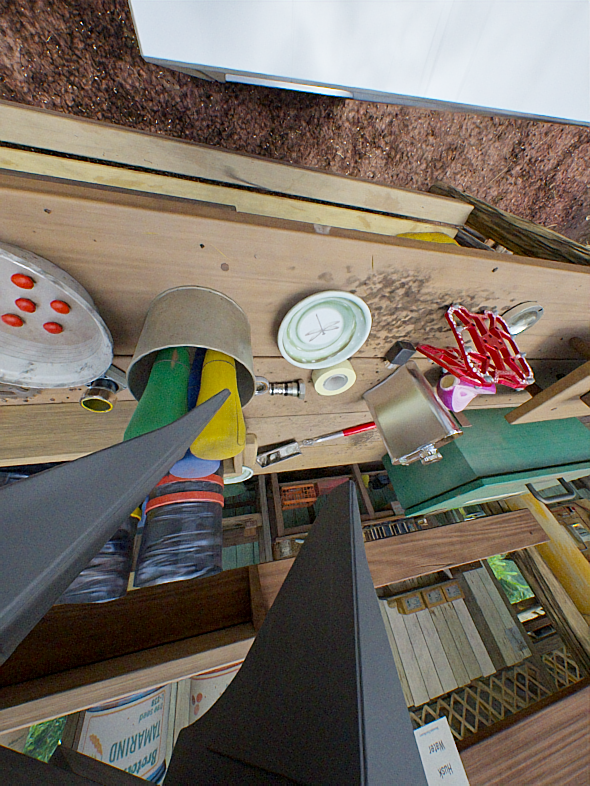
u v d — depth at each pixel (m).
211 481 0.283
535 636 4.750
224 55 0.117
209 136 0.658
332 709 0.055
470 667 2.484
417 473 0.531
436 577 2.947
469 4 0.117
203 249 0.180
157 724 0.277
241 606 0.425
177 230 0.167
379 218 0.678
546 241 0.544
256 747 0.064
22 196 0.141
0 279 0.169
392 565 0.507
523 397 0.506
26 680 0.339
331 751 0.050
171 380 0.164
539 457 0.453
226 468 0.372
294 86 0.527
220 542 0.262
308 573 0.086
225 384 0.169
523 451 0.456
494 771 0.360
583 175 0.901
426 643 2.547
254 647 0.086
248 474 0.523
